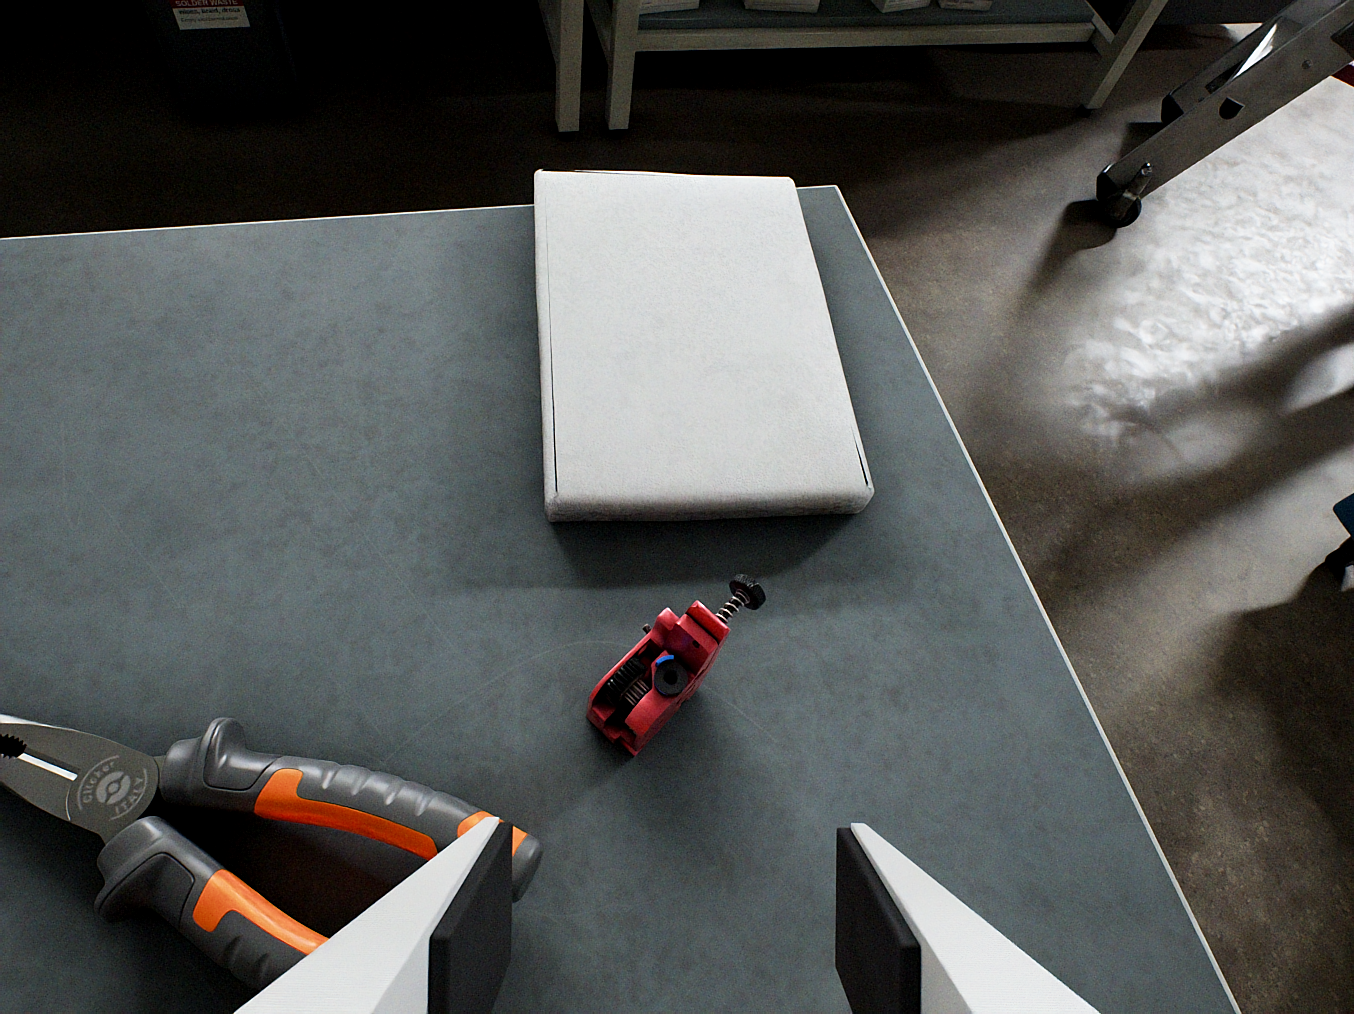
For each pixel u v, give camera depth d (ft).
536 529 1.113
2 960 0.807
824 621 1.101
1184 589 4.306
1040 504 4.457
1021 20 5.899
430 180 5.075
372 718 0.964
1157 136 5.298
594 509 1.089
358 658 0.997
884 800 0.994
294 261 1.288
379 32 5.726
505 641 1.031
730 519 1.160
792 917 0.917
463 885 0.301
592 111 5.603
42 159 4.752
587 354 1.188
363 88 5.416
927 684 1.075
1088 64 6.710
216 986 0.819
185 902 0.789
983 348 4.978
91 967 0.813
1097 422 4.802
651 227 1.334
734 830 0.955
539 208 1.325
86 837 0.868
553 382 1.156
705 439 1.141
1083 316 5.230
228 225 1.307
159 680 0.955
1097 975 0.929
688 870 0.927
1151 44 6.995
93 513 1.044
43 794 0.843
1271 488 4.725
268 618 1.007
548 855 0.916
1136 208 5.519
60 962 0.812
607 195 1.357
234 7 4.570
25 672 0.940
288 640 0.997
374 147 5.155
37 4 5.409
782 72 6.108
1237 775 3.833
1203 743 3.891
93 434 1.098
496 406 1.203
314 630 1.007
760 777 0.989
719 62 6.068
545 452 1.106
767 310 1.276
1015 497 4.459
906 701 1.060
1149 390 4.984
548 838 0.925
